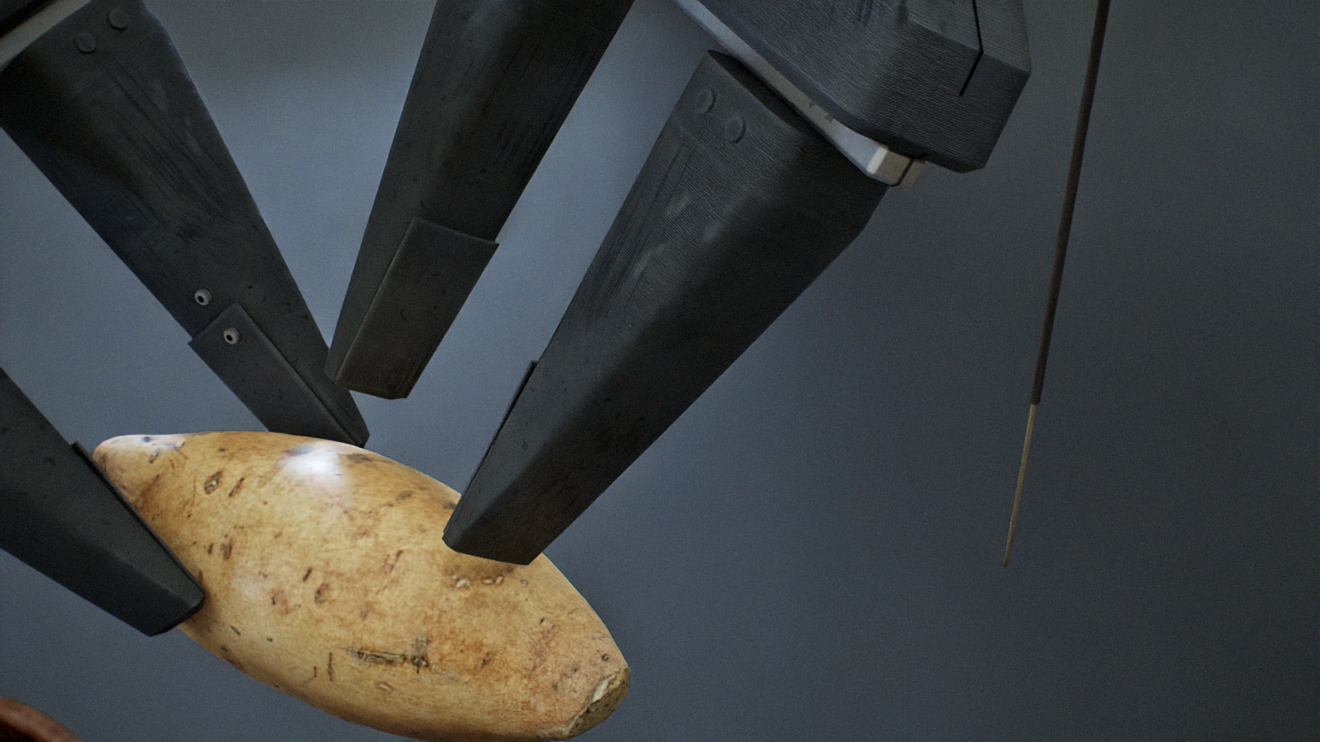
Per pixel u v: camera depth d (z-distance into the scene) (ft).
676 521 2.434
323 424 1.670
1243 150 2.850
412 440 2.503
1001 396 2.564
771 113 1.335
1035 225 2.752
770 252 1.367
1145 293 2.678
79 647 2.309
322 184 2.775
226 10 2.995
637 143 2.836
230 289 1.652
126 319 2.617
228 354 1.678
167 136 1.657
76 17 1.646
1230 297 2.677
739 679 2.299
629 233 1.407
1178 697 2.295
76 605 2.344
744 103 1.352
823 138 1.343
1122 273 2.700
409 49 2.949
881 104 1.280
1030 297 2.670
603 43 1.589
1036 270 2.700
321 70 2.918
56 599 2.348
